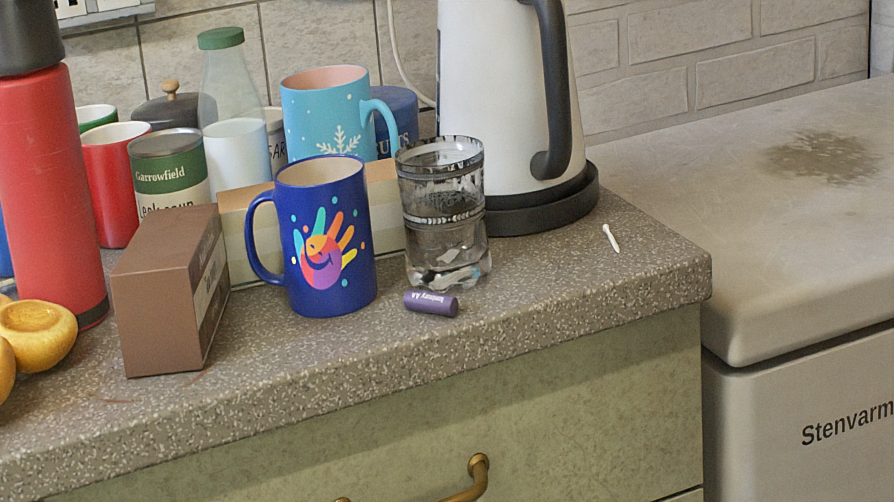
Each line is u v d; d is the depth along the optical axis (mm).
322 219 973
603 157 1510
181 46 1420
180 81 1429
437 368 959
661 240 1071
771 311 1096
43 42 965
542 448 1041
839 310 1125
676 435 1093
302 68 1480
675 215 1303
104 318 1051
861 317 1137
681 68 1688
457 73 1113
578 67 1628
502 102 1099
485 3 1083
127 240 1200
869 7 1796
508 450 1029
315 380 922
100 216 1196
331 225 976
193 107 1303
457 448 1009
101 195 1186
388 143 1307
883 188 1307
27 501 861
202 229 980
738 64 1722
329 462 967
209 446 903
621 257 1046
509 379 1012
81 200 1011
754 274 1142
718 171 1415
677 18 1666
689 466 1107
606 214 1144
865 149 1428
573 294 991
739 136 1526
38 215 988
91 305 1029
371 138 1208
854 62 1798
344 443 968
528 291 1003
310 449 958
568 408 1041
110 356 978
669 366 1071
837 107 1590
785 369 1123
